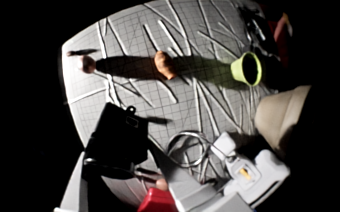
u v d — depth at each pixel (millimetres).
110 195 1624
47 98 1674
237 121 278
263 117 200
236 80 272
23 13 790
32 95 1877
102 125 83
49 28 1595
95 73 353
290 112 80
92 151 72
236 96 276
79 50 361
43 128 1049
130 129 99
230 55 270
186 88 306
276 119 130
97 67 350
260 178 74
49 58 1596
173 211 258
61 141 1321
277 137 108
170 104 317
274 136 122
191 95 304
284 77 295
